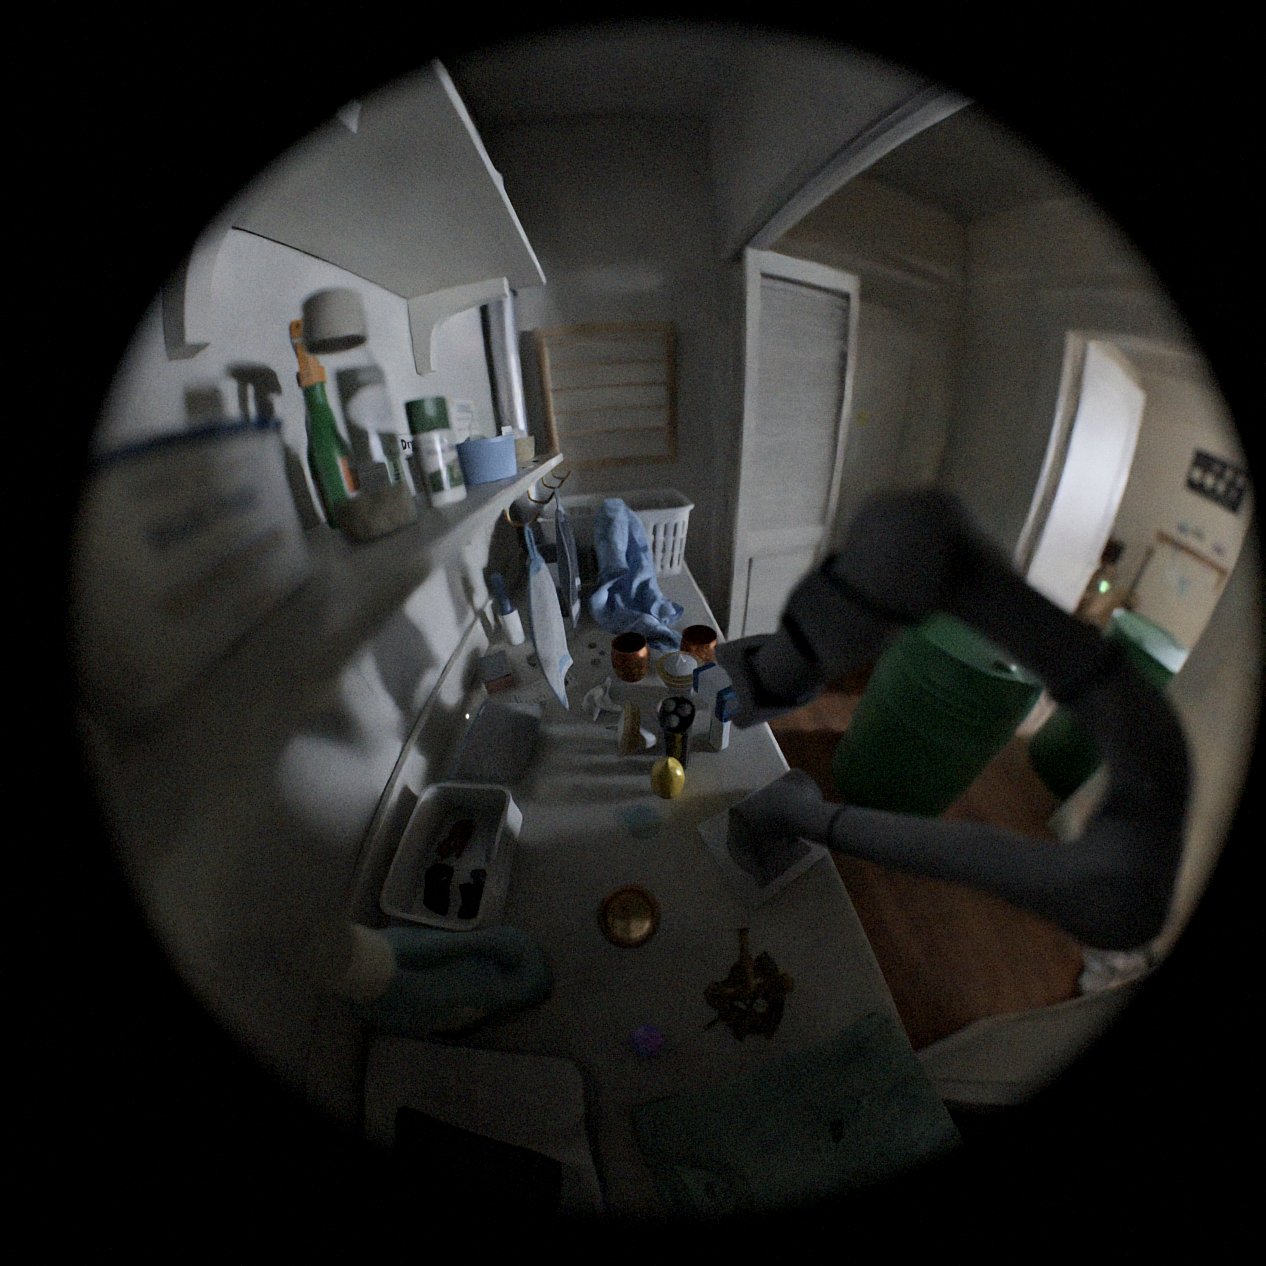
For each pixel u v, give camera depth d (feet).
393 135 0.309
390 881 1.054
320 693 0.323
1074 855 0.293
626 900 1.139
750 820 1.142
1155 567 5.001
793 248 3.136
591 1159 0.356
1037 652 0.357
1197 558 3.464
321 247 0.668
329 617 0.400
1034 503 3.550
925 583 0.462
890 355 4.131
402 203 0.653
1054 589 4.398
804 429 3.826
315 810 0.928
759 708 1.061
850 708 5.860
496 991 0.743
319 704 0.318
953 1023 1.695
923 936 2.632
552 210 2.478
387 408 0.664
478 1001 0.671
